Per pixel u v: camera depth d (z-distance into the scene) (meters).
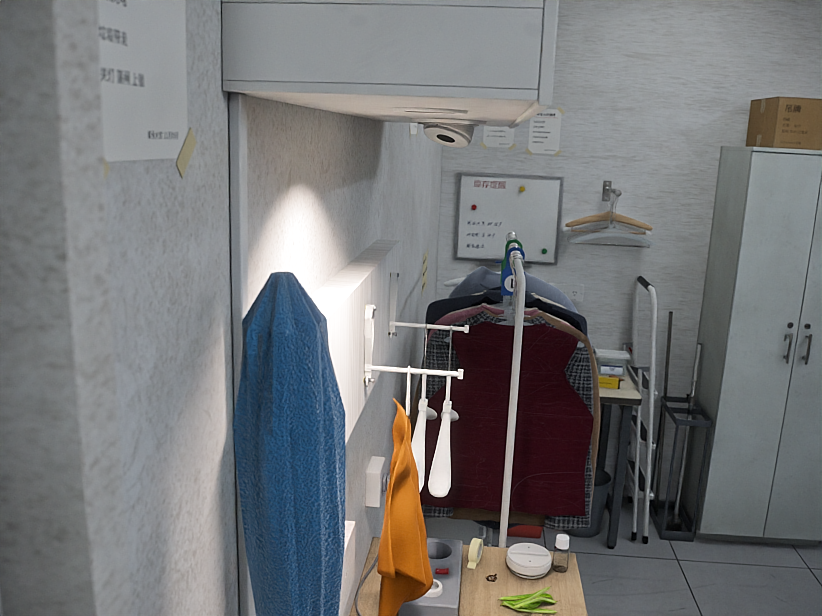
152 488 0.540
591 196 3.581
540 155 3.563
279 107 0.807
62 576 0.355
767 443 3.305
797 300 3.150
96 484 0.353
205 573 0.660
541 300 2.298
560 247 3.652
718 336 3.351
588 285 3.680
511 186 3.598
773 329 3.188
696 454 3.569
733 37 3.352
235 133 0.651
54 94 0.302
